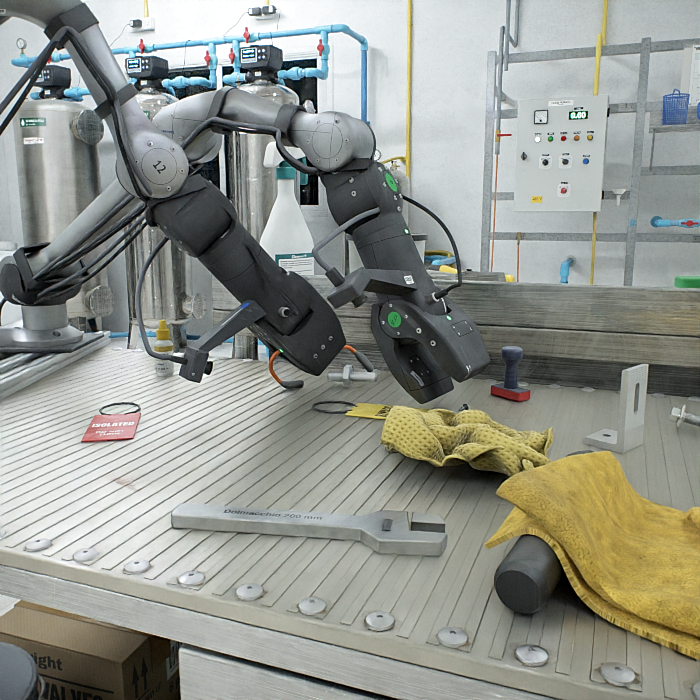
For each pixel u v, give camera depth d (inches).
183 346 175.29
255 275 31.59
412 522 19.31
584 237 134.05
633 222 129.22
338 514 19.64
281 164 44.70
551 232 151.03
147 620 17.05
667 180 141.01
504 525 18.12
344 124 30.61
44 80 165.90
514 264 155.13
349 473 23.80
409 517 20.44
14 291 39.95
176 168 29.00
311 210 171.05
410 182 160.47
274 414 30.85
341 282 27.28
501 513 20.70
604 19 138.97
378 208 30.71
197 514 19.66
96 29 27.38
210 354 166.68
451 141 155.41
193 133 33.45
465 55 151.06
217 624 16.26
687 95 120.78
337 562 17.76
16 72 196.26
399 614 15.52
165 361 37.76
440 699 14.42
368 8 156.93
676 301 34.16
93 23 27.02
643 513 20.09
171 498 21.83
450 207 158.11
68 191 166.33
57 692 40.46
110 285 197.43
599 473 18.96
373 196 30.70
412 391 31.07
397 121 159.07
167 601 16.70
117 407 31.99
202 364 30.42
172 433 28.23
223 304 43.72
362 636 14.84
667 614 14.50
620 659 13.95
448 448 23.71
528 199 130.43
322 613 15.51
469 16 149.34
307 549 18.51
